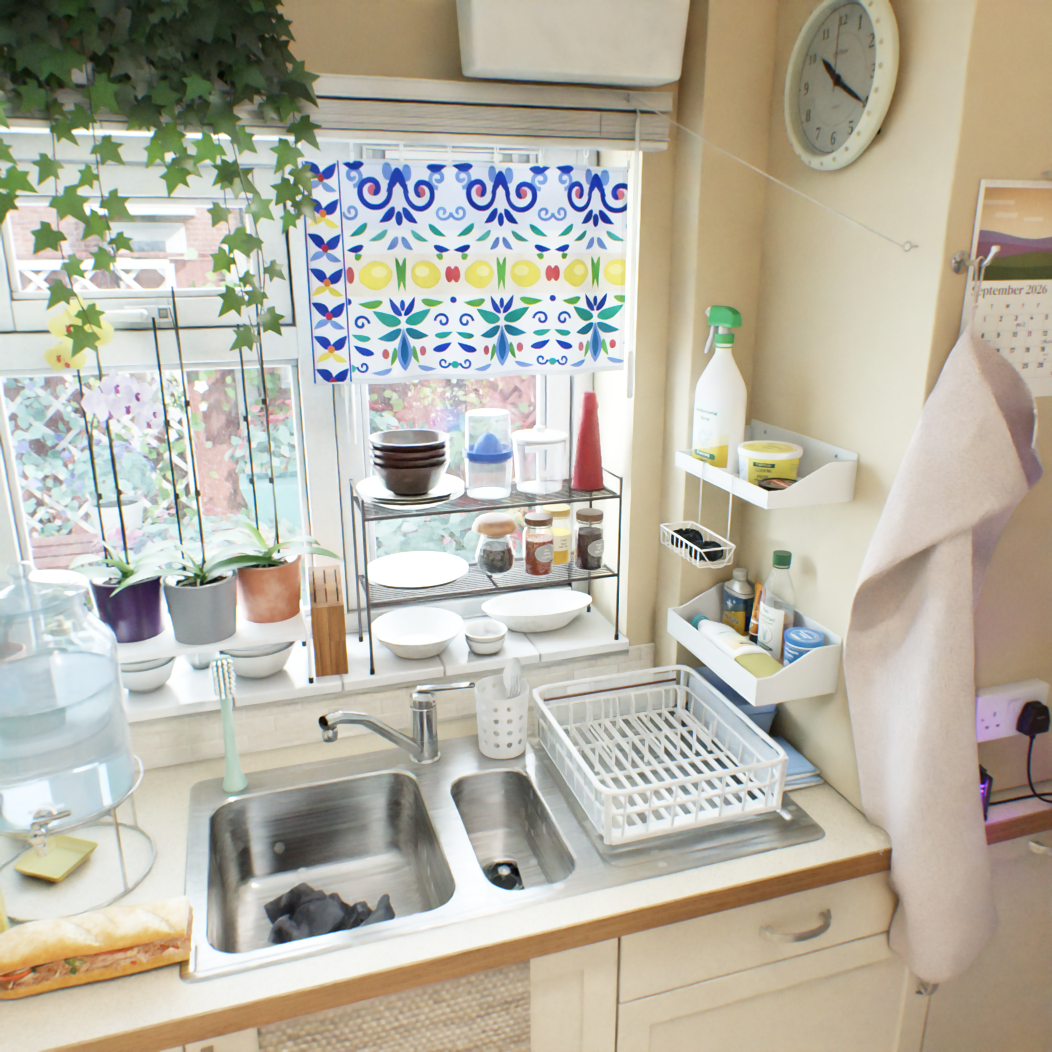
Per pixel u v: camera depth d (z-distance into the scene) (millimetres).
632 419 1743
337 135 1371
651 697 1765
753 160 1561
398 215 1504
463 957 1203
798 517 1581
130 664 1587
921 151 1226
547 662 1815
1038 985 1670
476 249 1548
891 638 1367
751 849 1396
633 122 1506
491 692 1699
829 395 1466
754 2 1484
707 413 1566
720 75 1501
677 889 1316
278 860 1586
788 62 1487
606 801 1364
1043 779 1577
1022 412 1244
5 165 1489
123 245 1296
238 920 1496
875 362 1353
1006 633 1446
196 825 1458
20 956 1110
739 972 1407
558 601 1975
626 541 1827
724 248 1591
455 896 1300
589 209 1614
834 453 1461
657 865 1363
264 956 1190
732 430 1543
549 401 1905
